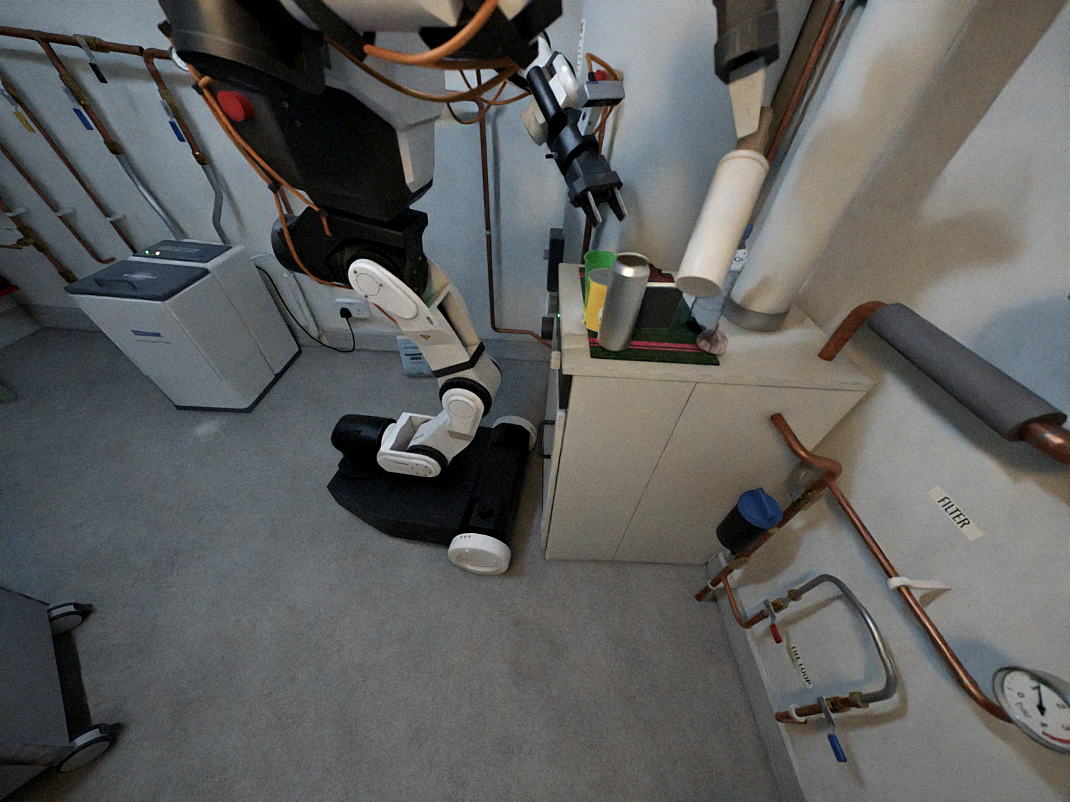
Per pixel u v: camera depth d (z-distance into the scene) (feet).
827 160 1.983
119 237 5.425
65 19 3.948
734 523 2.756
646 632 3.734
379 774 2.915
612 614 3.826
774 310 2.545
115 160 4.776
